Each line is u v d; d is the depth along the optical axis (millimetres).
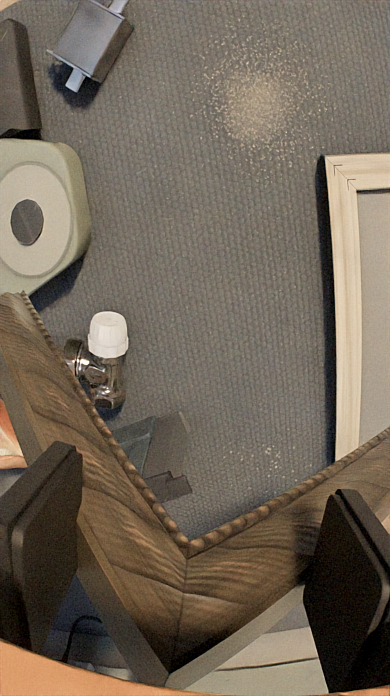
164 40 275
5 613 51
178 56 279
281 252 329
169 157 309
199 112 295
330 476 139
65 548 81
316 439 388
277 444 393
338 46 265
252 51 274
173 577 82
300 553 99
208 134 301
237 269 337
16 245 303
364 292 321
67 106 297
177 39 274
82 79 275
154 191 319
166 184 317
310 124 291
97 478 101
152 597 76
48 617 69
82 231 309
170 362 370
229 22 266
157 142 305
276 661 473
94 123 301
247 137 299
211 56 278
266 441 392
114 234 333
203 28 269
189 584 82
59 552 76
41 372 134
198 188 316
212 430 392
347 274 312
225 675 455
